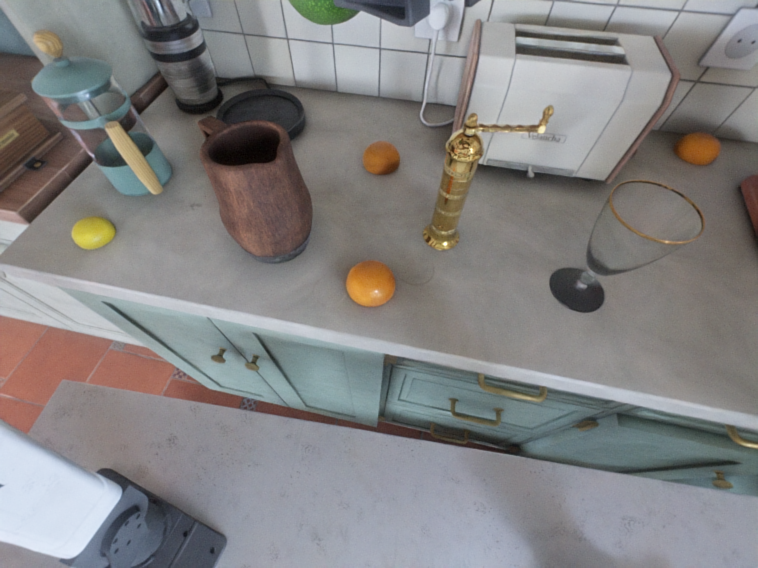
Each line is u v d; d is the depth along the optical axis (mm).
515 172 638
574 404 623
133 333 780
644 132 517
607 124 522
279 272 515
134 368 1353
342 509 425
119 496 309
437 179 627
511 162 606
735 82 612
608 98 492
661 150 674
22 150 635
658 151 673
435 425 1022
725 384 426
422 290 498
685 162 655
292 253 511
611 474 446
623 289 500
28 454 228
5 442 212
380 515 422
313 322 470
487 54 501
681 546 406
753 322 472
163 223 567
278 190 411
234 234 461
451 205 467
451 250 538
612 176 587
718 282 507
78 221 534
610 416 622
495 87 511
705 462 695
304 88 794
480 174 635
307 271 516
